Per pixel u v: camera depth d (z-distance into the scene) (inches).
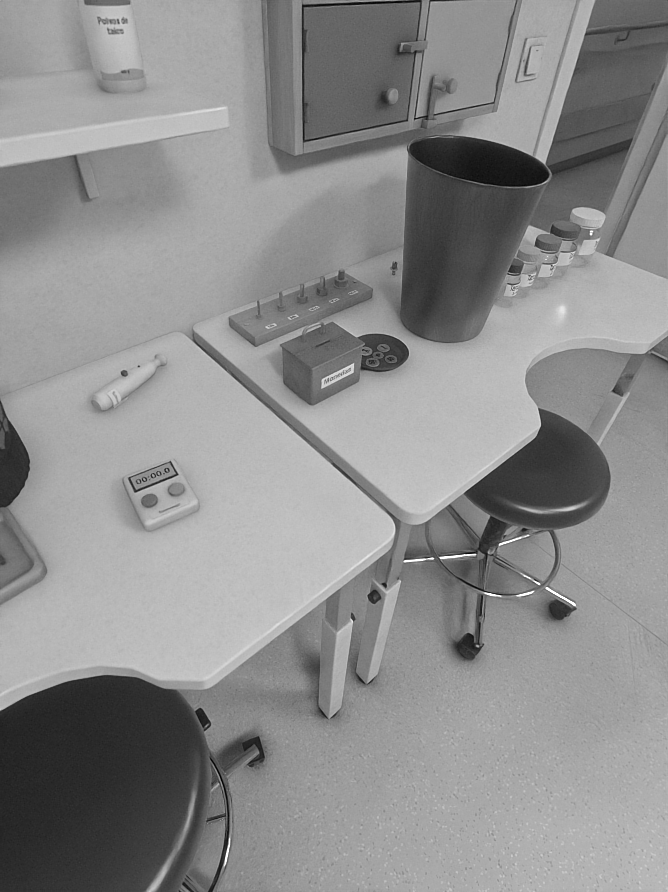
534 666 51.05
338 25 30.44
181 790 25.74
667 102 74.71
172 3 26.97
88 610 22.59
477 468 29.47
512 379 35.53
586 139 160.45
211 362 35.65
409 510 27.15
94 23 20.80
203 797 26.06
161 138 20.73
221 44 29.62
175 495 26.04
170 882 23.58
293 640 52.02
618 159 172.08
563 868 40.02
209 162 33.04
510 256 33.32
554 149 151.78
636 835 41.67
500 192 29.07
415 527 62.47
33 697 28.55
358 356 32.93
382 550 25.87
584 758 45.46
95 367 34.78
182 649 21.53
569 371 86.27
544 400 80.60
